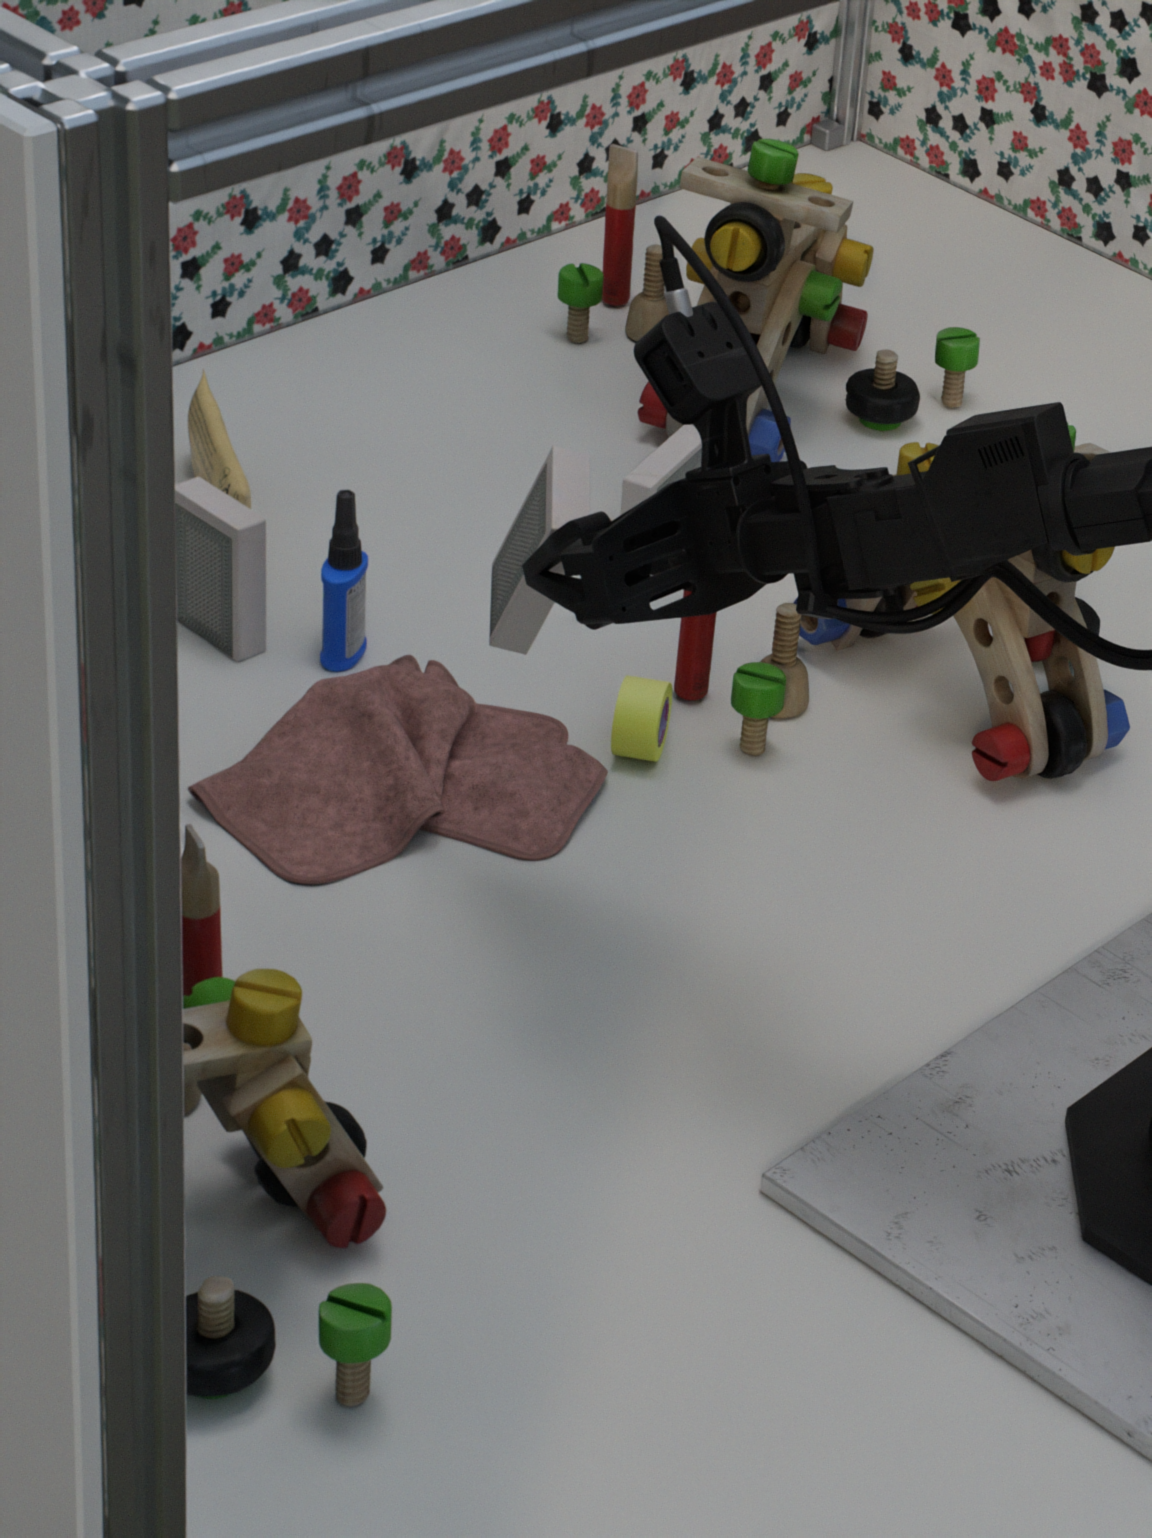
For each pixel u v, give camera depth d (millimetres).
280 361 2191
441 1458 1416
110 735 561
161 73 524
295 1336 1463
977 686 1979
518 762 1821
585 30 586
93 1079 597
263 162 532
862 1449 1453
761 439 2139
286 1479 1395
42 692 548
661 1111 1620
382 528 2034
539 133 2348
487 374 2216
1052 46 2463
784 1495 1424
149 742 570
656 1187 1574
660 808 1830
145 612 556
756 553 1535
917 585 1878
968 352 2236
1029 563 1852
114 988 590
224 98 520
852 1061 1672
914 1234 1554
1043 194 2521
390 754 1785
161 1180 624
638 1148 1595
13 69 512
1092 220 2499
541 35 577
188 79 516
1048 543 1458
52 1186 608
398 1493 1396
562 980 1693
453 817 1791
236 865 1736
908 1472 1445
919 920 1778
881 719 1935
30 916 577
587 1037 1659
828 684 1958
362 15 553
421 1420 1432
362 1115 1588
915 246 2473
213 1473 1392
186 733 1827
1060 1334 1512
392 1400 1439
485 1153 1577
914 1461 1451
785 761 1885
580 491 1627
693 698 1916
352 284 2264
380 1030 1641
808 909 1772
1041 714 1874
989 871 1824
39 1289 626
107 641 551
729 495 1530
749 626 1999
